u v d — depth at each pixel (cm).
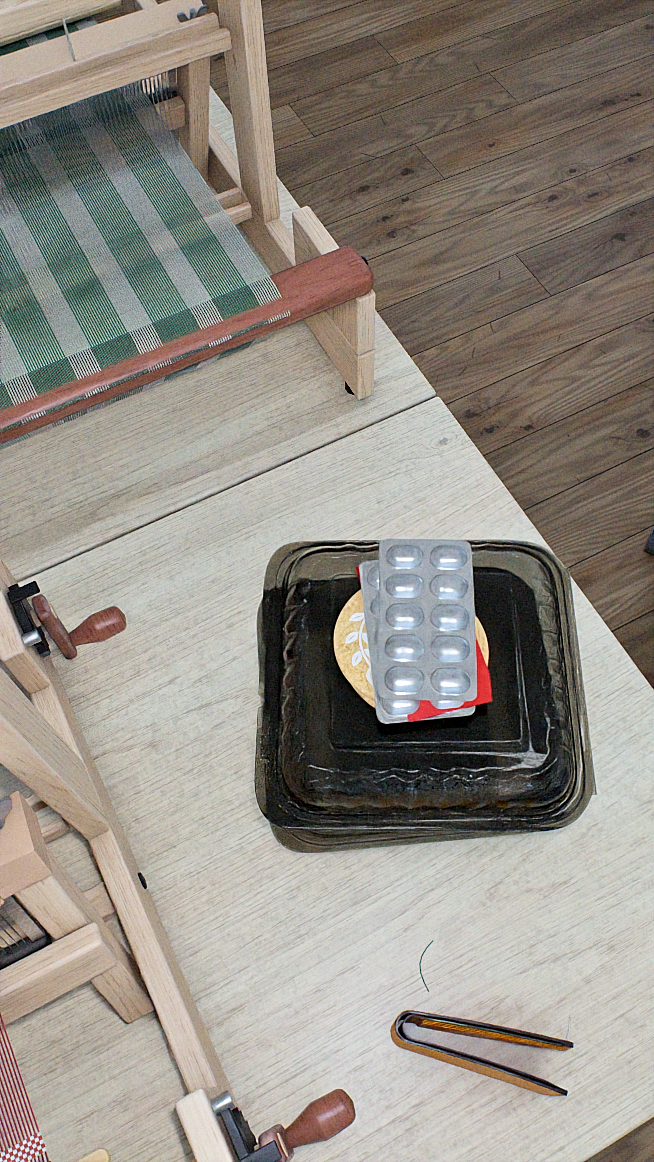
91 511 87.4
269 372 94.5
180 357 74.5
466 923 69.9
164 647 80.9
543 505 170.6
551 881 71.1
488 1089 64.8
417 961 68.7
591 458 175.1
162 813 74.3
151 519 87.1
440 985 67.9
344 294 77.7
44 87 75.9
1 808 49.2
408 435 90.5
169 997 61.1
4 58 79.0
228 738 77.0
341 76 228.6
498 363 186.0
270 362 95.1
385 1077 65.3
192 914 70.7
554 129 217.7
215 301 76.5
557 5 239.7
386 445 90.0
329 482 88.2
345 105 223.5
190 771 75.8
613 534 167.4
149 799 74.8
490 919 69.9
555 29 235.1
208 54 77.7
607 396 181.6
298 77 228.9
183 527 86.4
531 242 201.1
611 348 187.1
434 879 71.4
